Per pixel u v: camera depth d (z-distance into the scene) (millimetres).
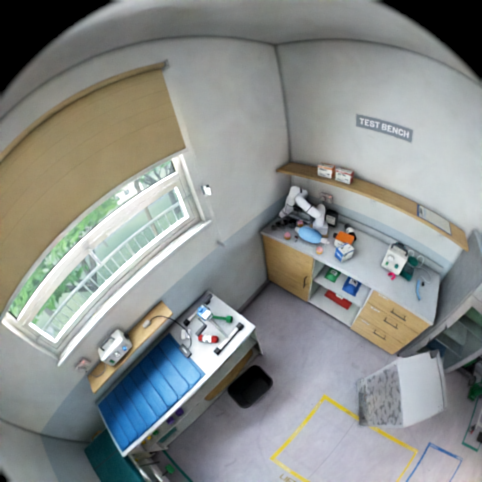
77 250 782
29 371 601
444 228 846
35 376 646
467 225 747
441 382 747
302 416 1561
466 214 712
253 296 2458
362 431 1304
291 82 1006
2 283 377
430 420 1057
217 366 1298
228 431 1577
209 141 1022
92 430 1209
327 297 2190
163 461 1375
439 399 681
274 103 1160
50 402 764
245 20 306
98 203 701
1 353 393
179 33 336
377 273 1358
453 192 725
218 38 503
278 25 365
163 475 1130
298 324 2183
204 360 1339
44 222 512
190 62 567
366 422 1327
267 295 2501
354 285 1750
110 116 504
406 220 1238
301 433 1454
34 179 376
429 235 1123
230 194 1398
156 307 1342
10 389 423
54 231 575
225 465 1341
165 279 1325
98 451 961
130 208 936
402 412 754
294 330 2148
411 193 1051
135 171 773
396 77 446
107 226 875
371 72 545
